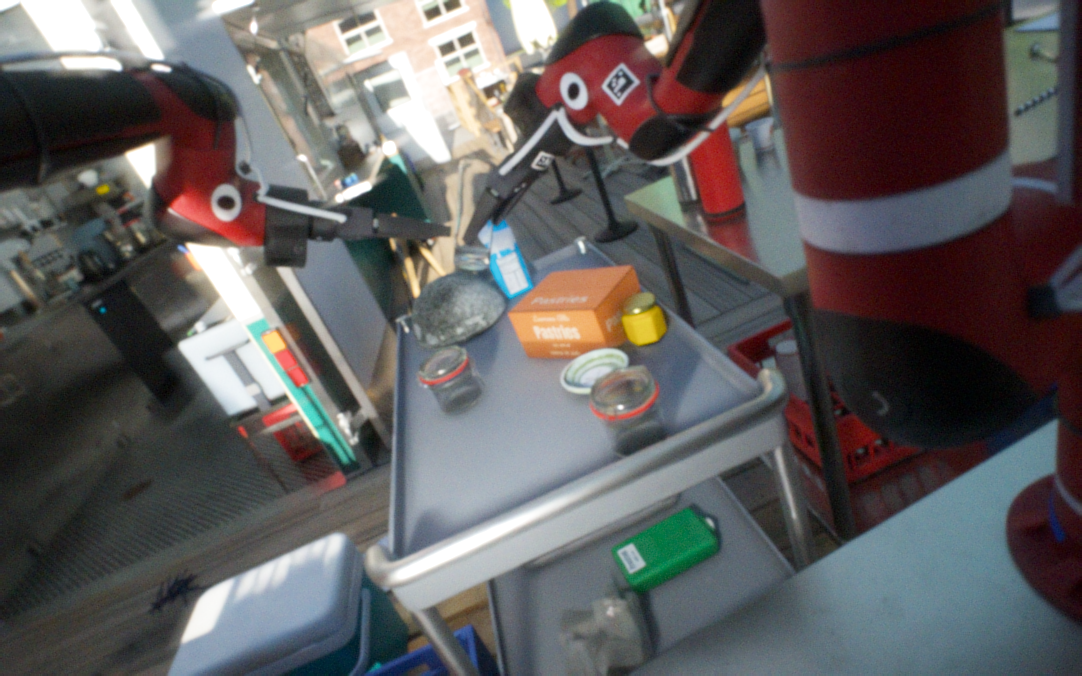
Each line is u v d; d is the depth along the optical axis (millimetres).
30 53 501
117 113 535
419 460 811
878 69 276
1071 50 302
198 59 2103
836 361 389
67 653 2167
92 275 4863
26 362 3289
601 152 6199
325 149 4368
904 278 320
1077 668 482
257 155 2284
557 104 699
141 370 4238
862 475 1249
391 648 1339
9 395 3056
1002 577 562
